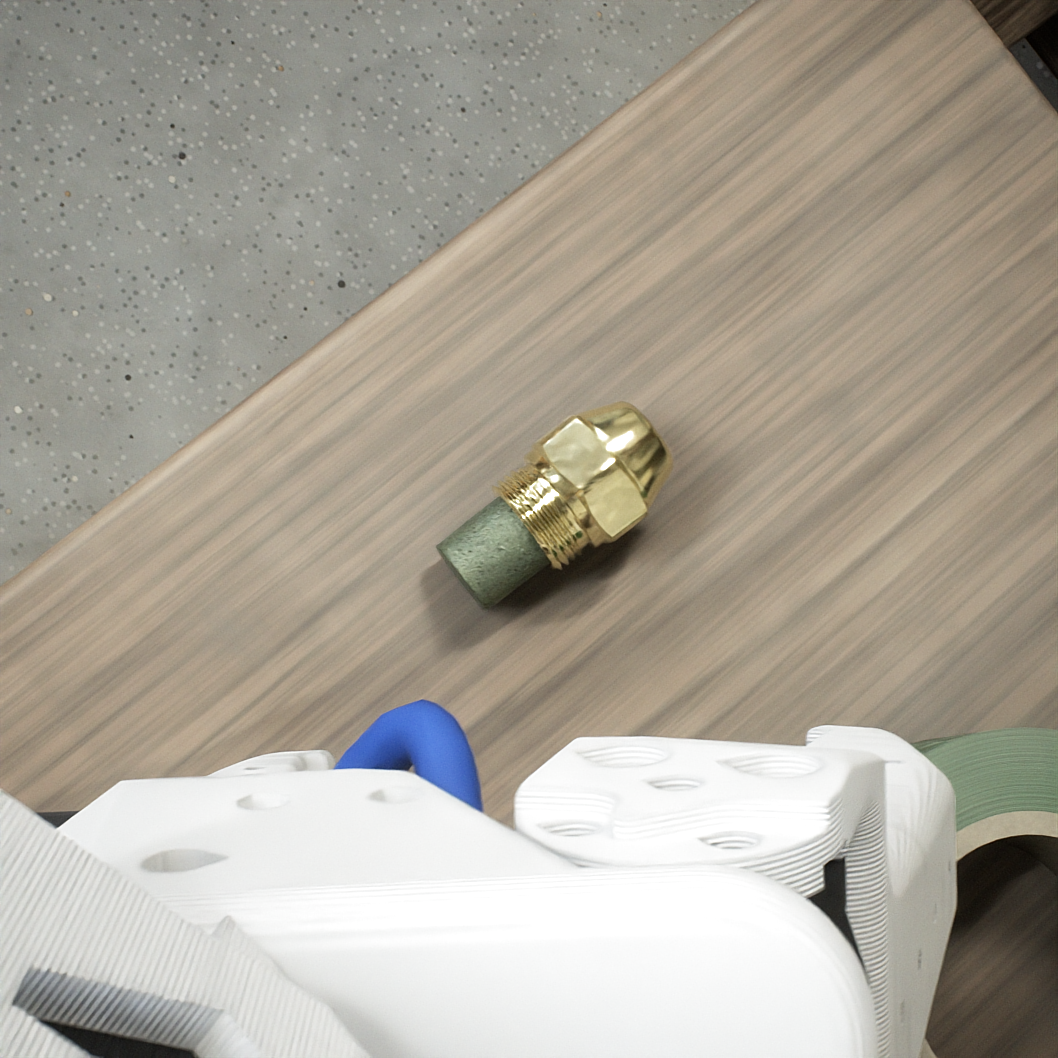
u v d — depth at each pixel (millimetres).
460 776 177
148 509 327
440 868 143
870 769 166
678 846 150
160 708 324
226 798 158
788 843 149
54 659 322
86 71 1172
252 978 133
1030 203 364
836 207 357
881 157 359
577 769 160
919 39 363
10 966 117
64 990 120
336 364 336
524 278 344
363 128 1201
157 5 1184
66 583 324
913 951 187
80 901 128
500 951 139
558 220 346
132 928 129
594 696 339
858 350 355
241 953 135
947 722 350
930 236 360
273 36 1196
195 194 1177
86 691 322
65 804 320
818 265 355
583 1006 140
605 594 341
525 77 1224
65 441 1147
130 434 1155
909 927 185
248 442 332
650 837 151
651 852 149
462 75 1216
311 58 1199
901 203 359
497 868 143
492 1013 140
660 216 350
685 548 345
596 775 159
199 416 1163
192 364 1166
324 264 1187
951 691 351
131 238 1167
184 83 1183
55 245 1158
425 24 1215
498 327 342
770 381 351
